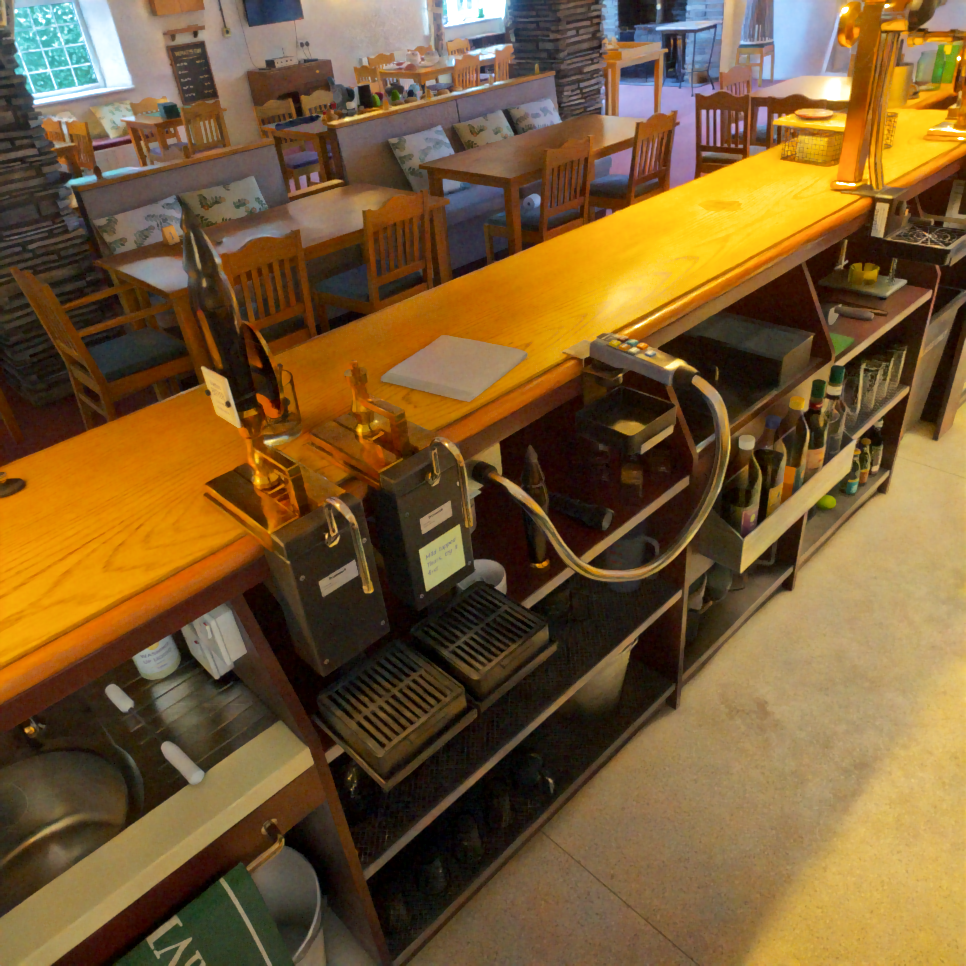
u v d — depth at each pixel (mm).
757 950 1560
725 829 1774
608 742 1873
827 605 2319
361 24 9803
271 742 1120
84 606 898
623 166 6956
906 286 2356
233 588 985
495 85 5172
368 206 3712
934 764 1860
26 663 833
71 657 856
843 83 5224
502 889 1708
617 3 10805
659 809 1830
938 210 2728
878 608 2290
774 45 9595
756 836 1754
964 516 2595
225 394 916
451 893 1606
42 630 870
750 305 2043
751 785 1859
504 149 4486
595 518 1497
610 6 10909
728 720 2017
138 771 1104
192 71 8616
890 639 2189
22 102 3409
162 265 3231
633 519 1545
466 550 1156
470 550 1163
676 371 1196
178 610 940
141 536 1002
